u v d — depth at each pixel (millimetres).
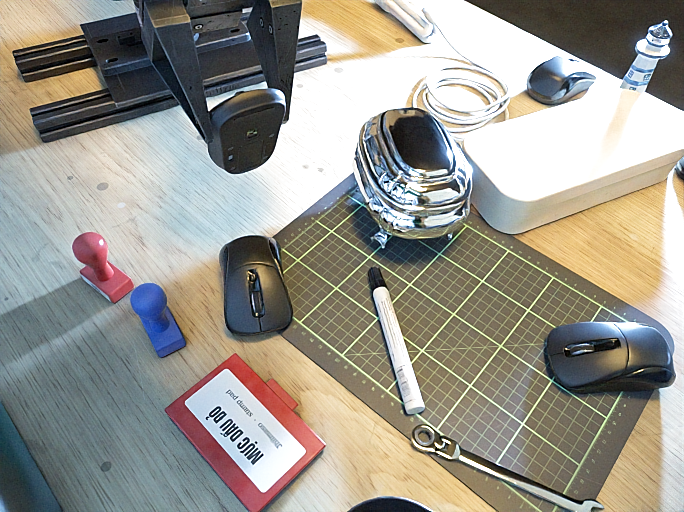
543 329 496
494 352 480
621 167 557
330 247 547
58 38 764
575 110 613
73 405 442
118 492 402
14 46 749
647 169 579
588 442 433
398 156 487
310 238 553
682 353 487
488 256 546
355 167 540
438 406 448
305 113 679
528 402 452
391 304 492
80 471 411
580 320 503
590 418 446
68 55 699
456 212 498
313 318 496
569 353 458
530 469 419
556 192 532
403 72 739
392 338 469
